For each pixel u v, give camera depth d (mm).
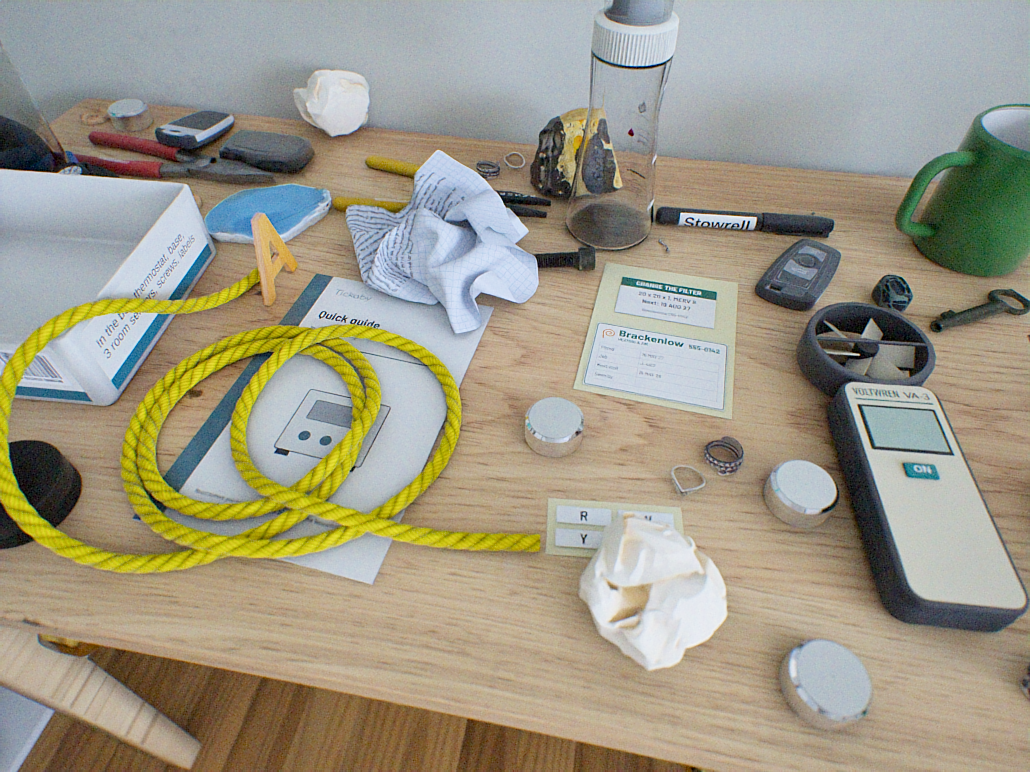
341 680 301
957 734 287
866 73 542
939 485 337
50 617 319
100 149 608
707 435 393
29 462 353
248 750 956
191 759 940
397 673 302
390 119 650
